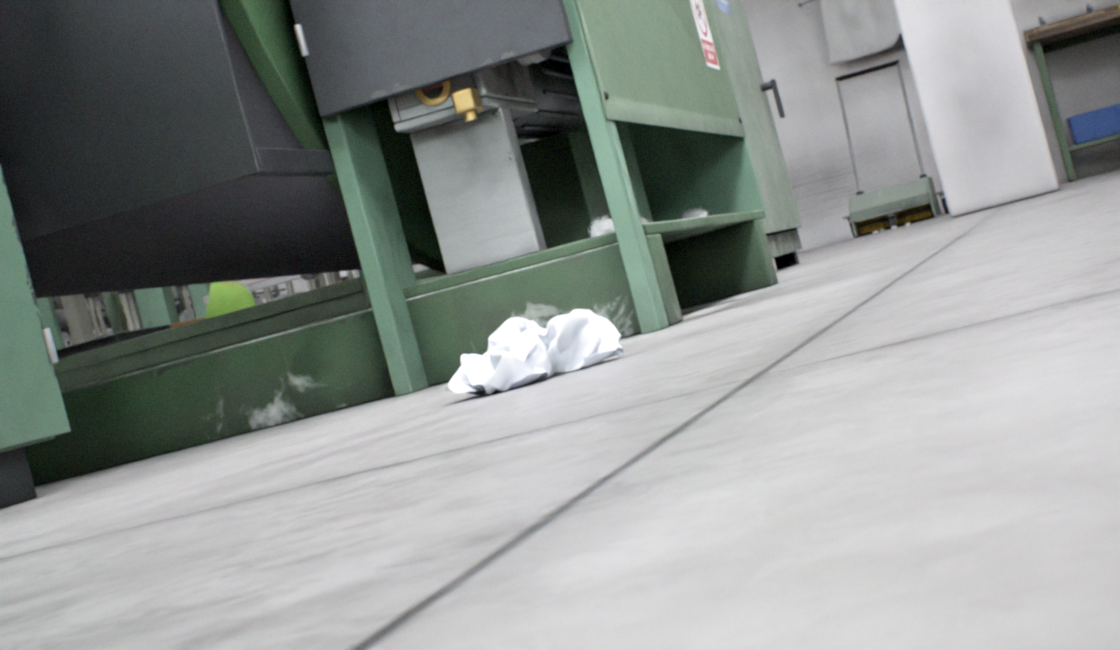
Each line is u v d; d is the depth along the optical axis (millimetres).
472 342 2273
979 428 481
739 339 1370
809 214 11001
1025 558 299
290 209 2445
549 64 2529
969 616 268
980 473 403
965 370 653
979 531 334
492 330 2265
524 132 2557
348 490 857
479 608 396
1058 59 10553
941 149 6757
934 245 2896
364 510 724
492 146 2259
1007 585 282
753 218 3007
